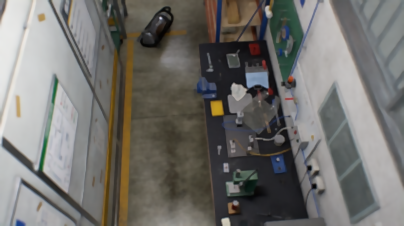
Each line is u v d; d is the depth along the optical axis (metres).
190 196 3.473
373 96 1.582
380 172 1.529
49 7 2.006
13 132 1.499
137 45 4.539
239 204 2.585
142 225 3.315
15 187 1.466
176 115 3.977
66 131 2.113
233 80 3.201
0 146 1.389
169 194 3.481
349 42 1.778
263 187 2.658
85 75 2.618
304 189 2.592
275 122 2.968
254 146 2.828
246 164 2.757
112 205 3.213
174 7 4.933
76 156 2.299
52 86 1.947
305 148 2.467
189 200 3.451
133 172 3.600
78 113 2.363
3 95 1.438
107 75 3.369
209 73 3.241
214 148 2.828
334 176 2.028
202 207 3.416
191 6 4.950
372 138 1.577
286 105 2.920
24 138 1.595
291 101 2.726
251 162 2.767
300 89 2.491
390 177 1.454
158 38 4.389
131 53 4.464
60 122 2.025
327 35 1.996
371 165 1.602
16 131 1.526
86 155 2.520
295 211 2.563
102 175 2.929
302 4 2.360
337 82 1.905
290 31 2.628
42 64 1.853
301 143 2.385
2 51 1.455
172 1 4.999
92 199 2.594
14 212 1.424
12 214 1.408
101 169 2.907
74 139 2.249
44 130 1.797
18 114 1.553
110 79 3.491
